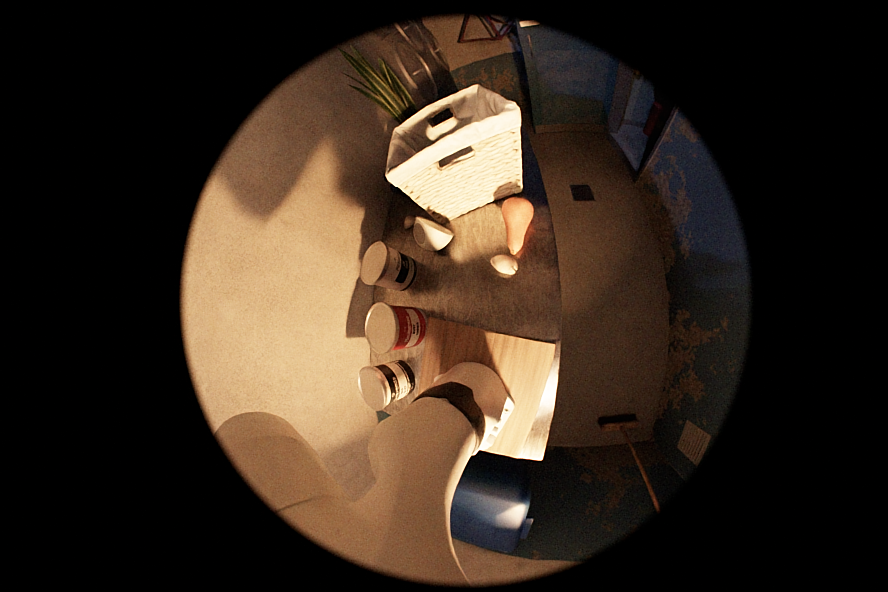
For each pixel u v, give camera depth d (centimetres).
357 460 32.1
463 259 36.7
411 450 9.2
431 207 33.6
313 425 24.1
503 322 31.5
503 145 19.6
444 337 34.6
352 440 33.3
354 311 42.5
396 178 22.2
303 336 27.2
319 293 31.9
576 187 101.2
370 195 44.4
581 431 80.1
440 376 32.8
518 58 59.2
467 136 17.1
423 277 40.5
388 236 49.1
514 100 122.0
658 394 59.2
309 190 24.9
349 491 23.9
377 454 9.2
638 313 76.7
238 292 13.1
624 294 82.6
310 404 25.3
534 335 28.9
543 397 26.4
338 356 36.1
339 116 23.3
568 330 96.9
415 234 34.3
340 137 27.2
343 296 39.0
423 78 51.7
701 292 35.6
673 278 59.2
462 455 12.1
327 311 34.1
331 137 24.6
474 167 24.2
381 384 27.8
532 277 30.3
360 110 28.6
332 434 28.1
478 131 16.5
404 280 38.1
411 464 7.9
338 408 32.6
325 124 20.9
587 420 80.3
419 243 34.9
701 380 27.9
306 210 25.7
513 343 28.9
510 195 34.0
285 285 23.4
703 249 30.9
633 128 69.6
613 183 87.3
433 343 35.5
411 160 19.6
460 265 36.8
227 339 10.3
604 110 61.5
